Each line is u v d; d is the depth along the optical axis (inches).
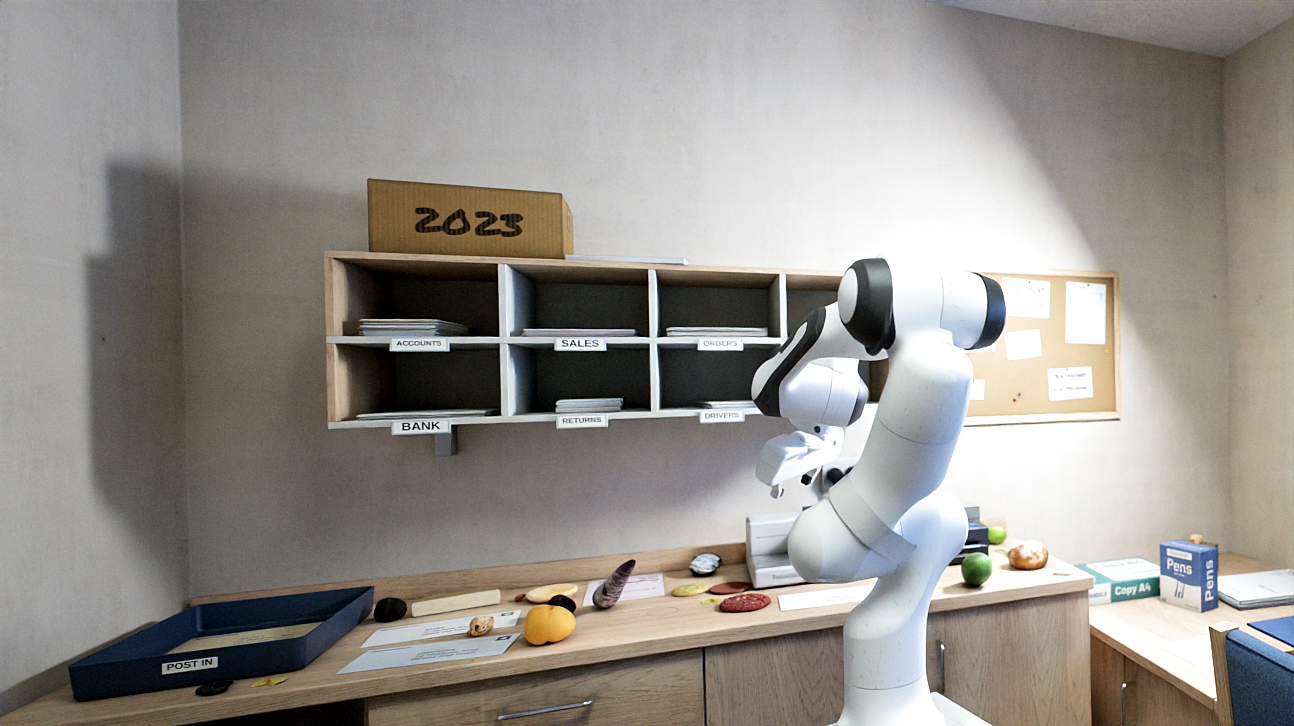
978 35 84.01
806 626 56.11
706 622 55.13
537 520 67.10
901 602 39.98
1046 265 87.40
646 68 70.60
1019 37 86.03
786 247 75.70
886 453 36.59
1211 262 96.91
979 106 84.05
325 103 61.16
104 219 50.13
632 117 70.13
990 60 84.59
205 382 58.26
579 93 68.40
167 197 56.25
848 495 37.75
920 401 35.22
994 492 84.78
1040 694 64.83
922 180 81.40
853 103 78.40
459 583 63.79
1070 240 88.67
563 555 67.91
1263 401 92.10
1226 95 97.26
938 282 36.58
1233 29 89.63
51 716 41.21
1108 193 90.75
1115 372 90.49
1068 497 88.55
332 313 51.72
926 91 81.58
